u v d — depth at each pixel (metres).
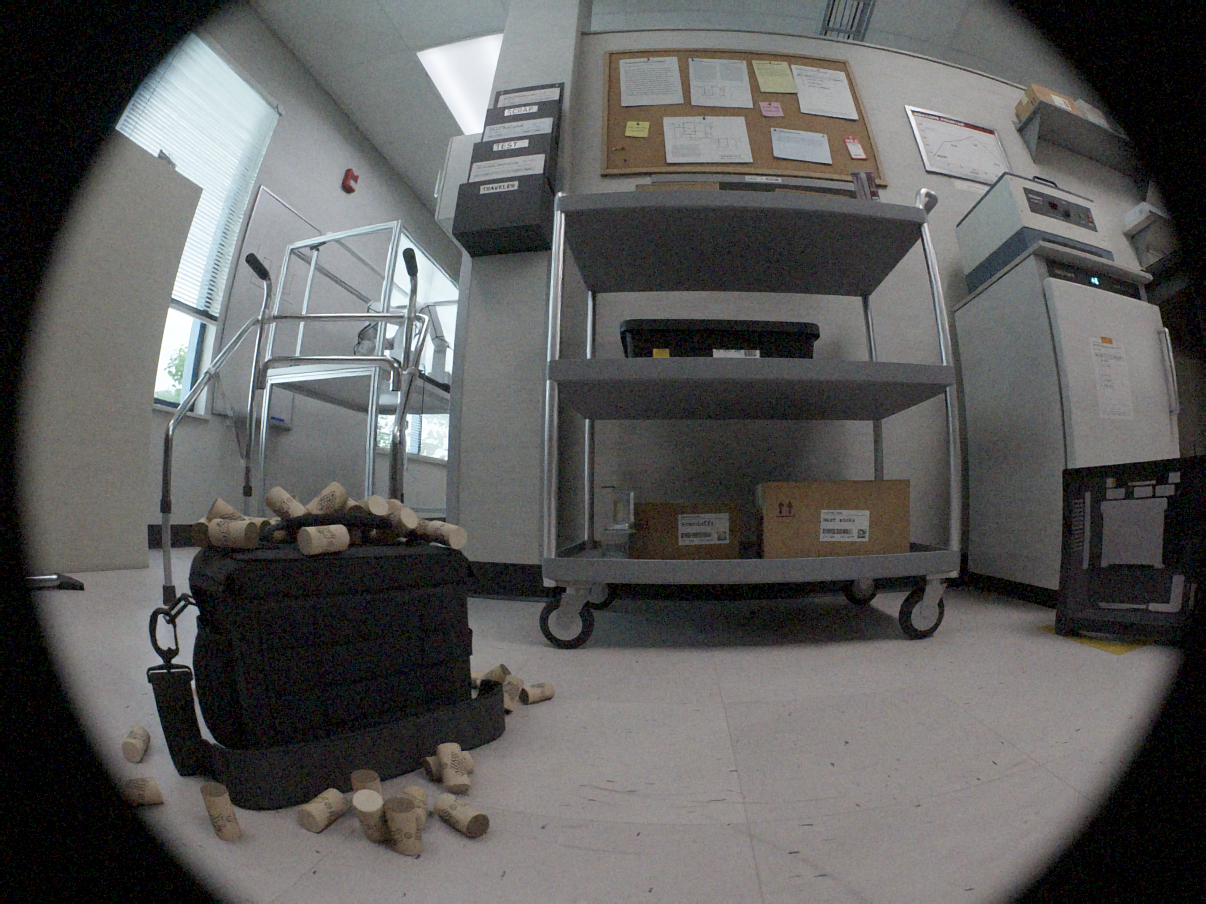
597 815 0.381
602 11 2.080
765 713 0.610
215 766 0.298
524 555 1.428
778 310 1.504
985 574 1.222
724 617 1.215
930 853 0.258
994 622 0.896
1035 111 1.285
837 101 1.532
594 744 0.534
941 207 1.473
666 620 1.198
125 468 1.113
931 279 0.908
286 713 0.351
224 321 2.028
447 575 0.532
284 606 0.372
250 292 2.184
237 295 2.087
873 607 1.212
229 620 0.347
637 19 2.142
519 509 1.440
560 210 0.991
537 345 1.476
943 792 0.341
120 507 1.084
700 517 1.070
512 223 1.352
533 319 1.484
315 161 2.535
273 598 0.367
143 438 1.194
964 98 1.494
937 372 0.885
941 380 0.883
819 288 1.327
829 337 1.481
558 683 0.746
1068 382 0.858
